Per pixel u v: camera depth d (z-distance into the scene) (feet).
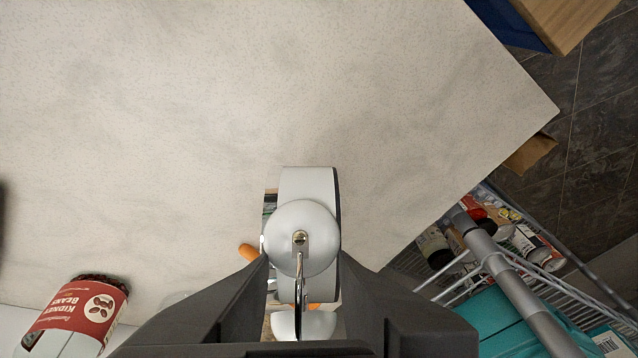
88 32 0.676
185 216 1.054
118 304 1.150
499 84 0.884
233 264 1.251
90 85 0.747
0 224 0.977
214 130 0.863
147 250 1.136
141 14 0.667
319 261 0.421
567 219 6.121
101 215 1.005
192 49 0.724
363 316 0.300
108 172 0.906
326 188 0.542
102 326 1.056
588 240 6.713
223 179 0.975
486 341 1.079
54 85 0.736
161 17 0.676
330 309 1.583
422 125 0.940
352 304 0.351
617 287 8.421
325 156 0.968
